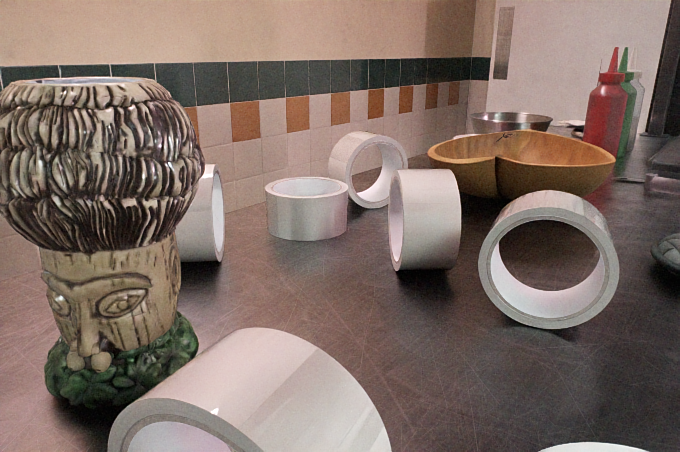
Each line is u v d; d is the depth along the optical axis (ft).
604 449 0.671
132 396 0.940
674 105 4.021
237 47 6.213
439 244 1.408
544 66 8.147
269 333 0.633
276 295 1.406
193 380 0.548
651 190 2.461
